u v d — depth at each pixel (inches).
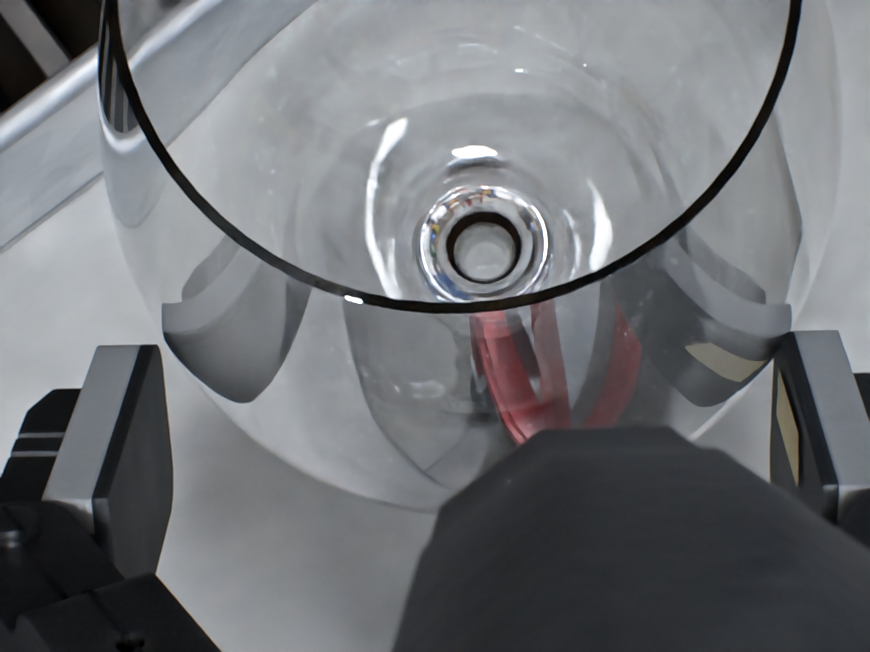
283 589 15.35
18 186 14.70
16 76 15.77
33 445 8.89
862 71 15.67
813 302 15.46
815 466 8.25
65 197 15.61
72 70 13.65
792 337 9.20
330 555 15.36
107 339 15.65
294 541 15.39
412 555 15.34
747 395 15.39
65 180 15.27
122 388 8.99
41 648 6.98
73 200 15.81
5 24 14.58
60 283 15.73
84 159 15.15
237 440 15.51
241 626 15.32
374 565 15.34
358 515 15.39
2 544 7.81
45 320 15.69
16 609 7.44
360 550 15.36
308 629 15.30
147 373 9.15
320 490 15.43
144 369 9.14
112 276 15.72
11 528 7.81
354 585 15.33
